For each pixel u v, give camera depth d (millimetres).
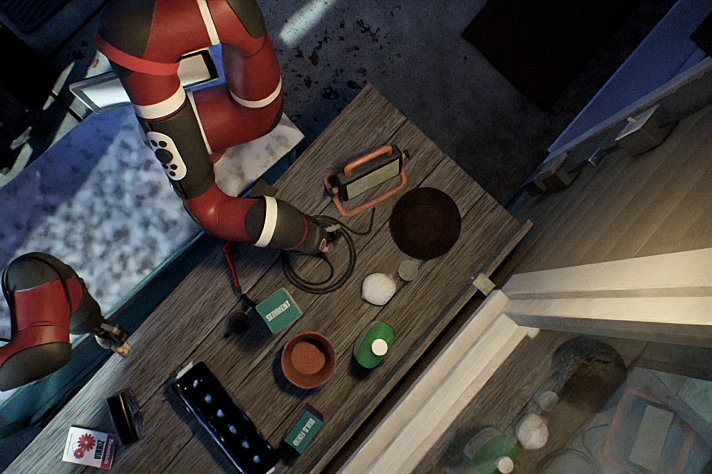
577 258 1298
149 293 2261
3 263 1661
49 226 1679
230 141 1391
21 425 2176
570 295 1173
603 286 1029
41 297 1030
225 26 1008
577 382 1780
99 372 1607
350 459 1494
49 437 1583
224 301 1646
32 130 2419
